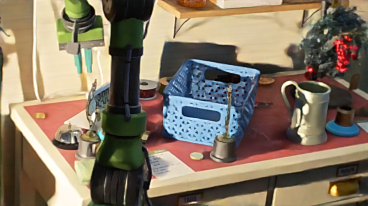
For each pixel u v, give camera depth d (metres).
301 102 2.187
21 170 2.326
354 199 2.297
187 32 2.495
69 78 2.379
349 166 2.236
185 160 2.081
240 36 2.584
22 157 2.312
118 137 1.474
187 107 2.350
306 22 2.675
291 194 2.182
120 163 1.475
